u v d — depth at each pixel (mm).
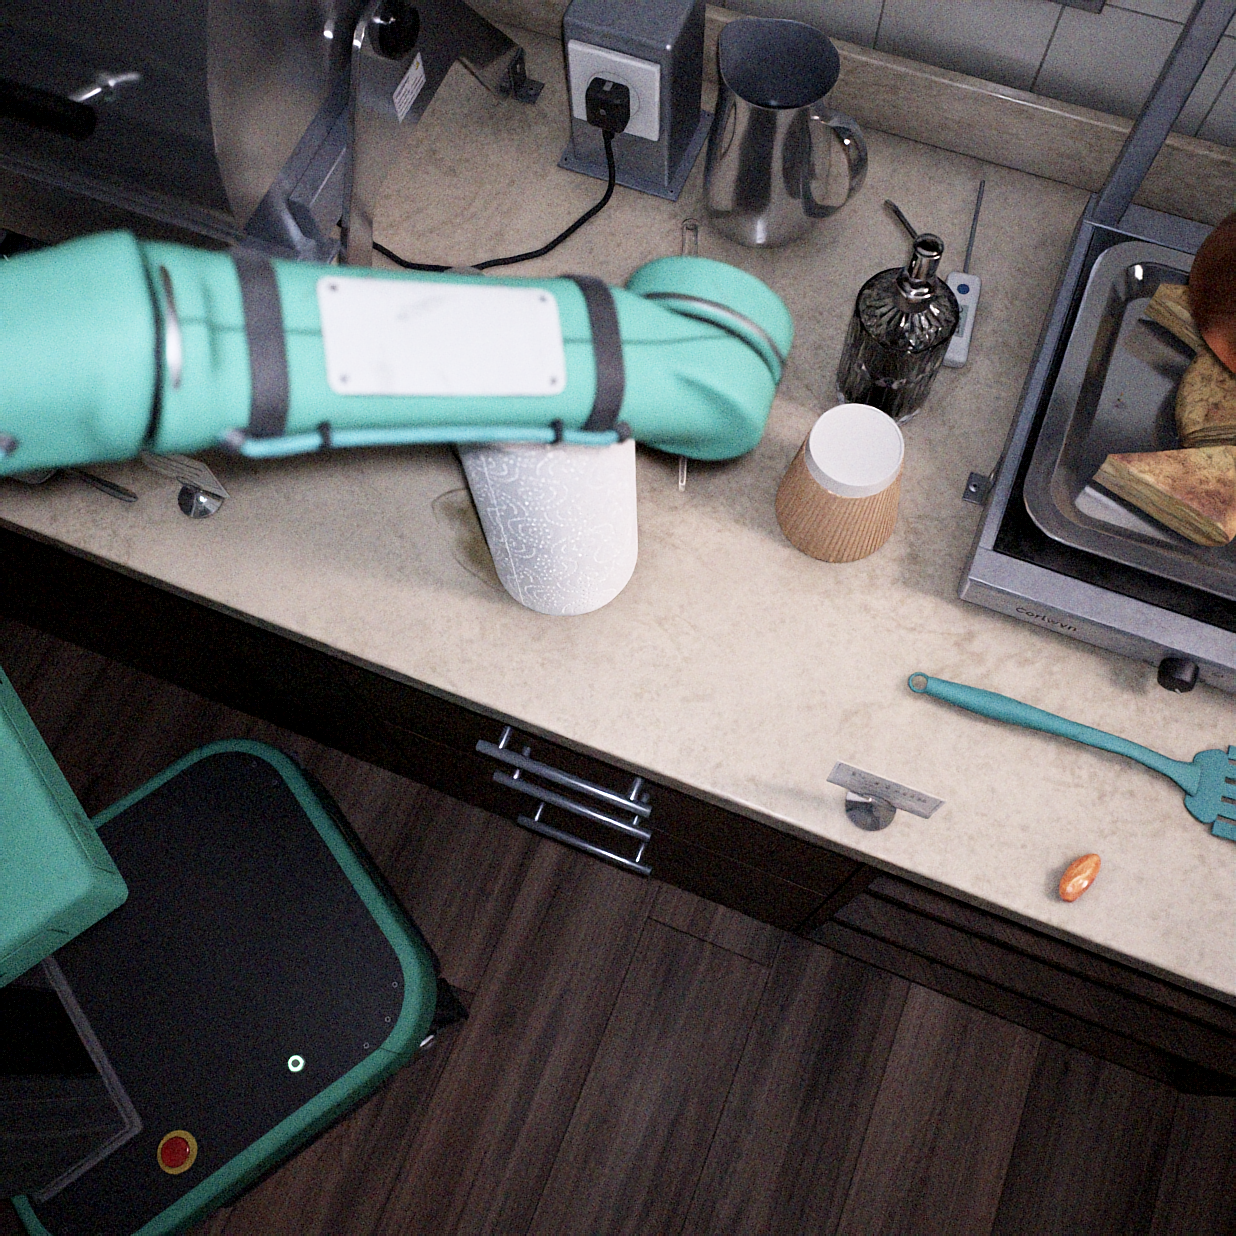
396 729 1391
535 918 1746
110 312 406
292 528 1012
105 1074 1425
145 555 1006
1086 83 1052
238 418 446
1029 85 1076
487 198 1135
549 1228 1597
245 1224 1609
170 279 424
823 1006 1691
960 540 991
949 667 951
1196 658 895
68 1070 1349
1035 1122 1629
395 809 1811
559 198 1132
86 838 875
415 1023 1457
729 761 928
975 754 924
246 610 986
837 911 1346
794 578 983
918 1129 1629
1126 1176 1601
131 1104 1417
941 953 1368
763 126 968
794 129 971
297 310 453
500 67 1122
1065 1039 1556
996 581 915
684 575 986
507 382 499
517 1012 1699
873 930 1380
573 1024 1691
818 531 953
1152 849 894
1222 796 903
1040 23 1017
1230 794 901
